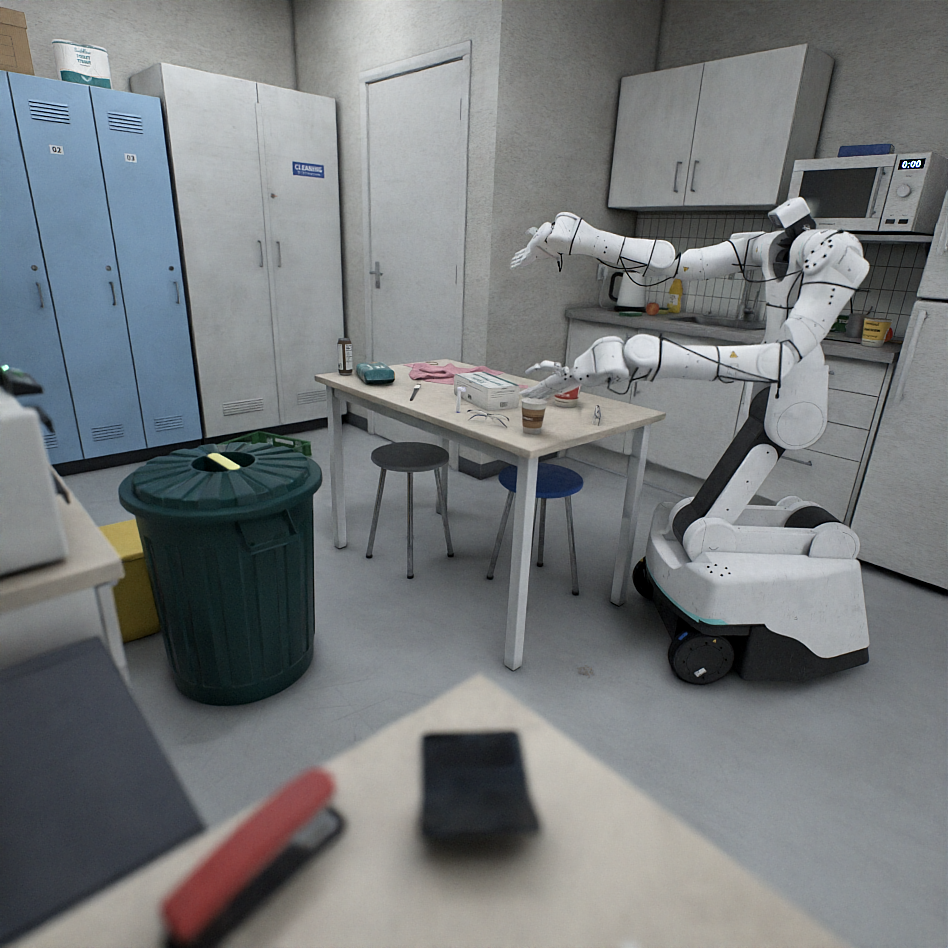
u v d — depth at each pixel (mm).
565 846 515
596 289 3523
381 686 1750
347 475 3293
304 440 3533
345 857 498
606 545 2639
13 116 2577
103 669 801
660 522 2057
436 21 2834
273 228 3448
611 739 1596
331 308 3834
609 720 1660
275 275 3532
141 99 2862
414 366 2448
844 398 2492
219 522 1408
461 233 2995
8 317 2757
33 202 2703
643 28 3171
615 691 1770
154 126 2927
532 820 501
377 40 3159
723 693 1780
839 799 1448
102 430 3148
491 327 3040
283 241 3507
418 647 1925
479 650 1923
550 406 1969
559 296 3321
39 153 2668
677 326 2917
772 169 2716
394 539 2612
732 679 1841
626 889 482
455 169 2954
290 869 478
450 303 3187
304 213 3544
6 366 2803
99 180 2841
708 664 1772
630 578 2382
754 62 2677
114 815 602
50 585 837
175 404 3358
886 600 2304
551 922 456
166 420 3347
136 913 451
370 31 3184
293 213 3500
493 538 2658
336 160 3584
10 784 631
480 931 448
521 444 1581
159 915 450
